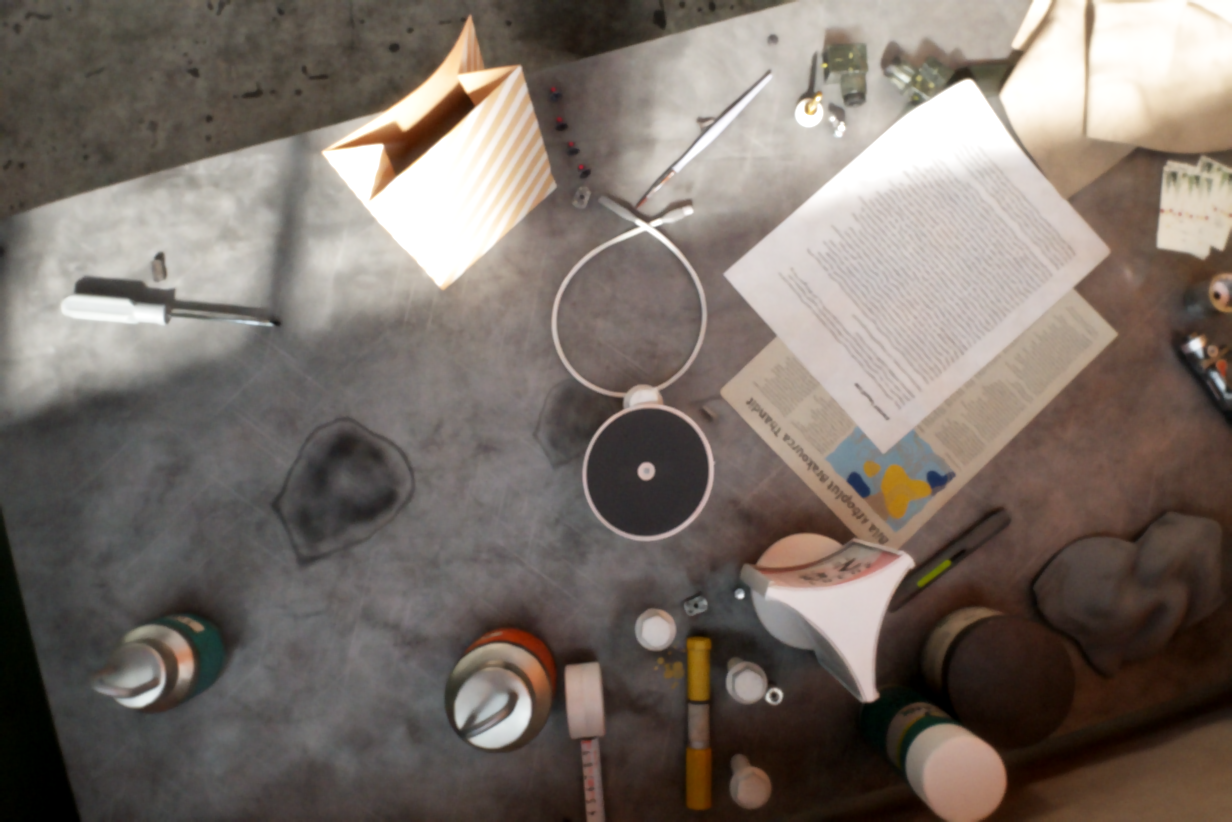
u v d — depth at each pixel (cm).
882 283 94.0
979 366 93.5
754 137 95.1
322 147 94.8
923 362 93.5
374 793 90.8
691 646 89.9
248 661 91.5
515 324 93.8
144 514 92.4
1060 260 94.2
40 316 93.6
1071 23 94.4
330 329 93.7
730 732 91.3
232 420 93.0
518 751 91.1
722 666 91.7
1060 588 91.2
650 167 94.8
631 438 84.0
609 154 94.9
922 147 94.7
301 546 92.3
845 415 93.2
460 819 90.6
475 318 93.8
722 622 91.9
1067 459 93.1
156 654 81.0
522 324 93.8
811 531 92.5
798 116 94.4
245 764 90.9
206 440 92.9
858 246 94.2
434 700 91.3
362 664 91.5
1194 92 94.7
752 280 94.0
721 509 92.6
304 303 93.8
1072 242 94.4
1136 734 96.6
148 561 92.1
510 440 93.0
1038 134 94.9
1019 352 93.6
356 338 93.6
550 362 93.5
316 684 91.4
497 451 92.9
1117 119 92.8
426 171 72.7
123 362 93.4
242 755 90.9
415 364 93.5
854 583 76.2
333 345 93.5
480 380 93.4
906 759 76.8
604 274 94.1
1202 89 94.8
